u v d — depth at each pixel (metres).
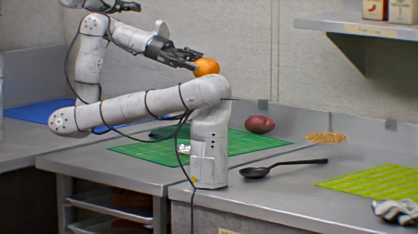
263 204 2.938
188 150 3.475
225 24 3.825
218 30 3.849
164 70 4.038
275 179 3.174
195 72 3.105
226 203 2.989
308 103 3.677
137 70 4.120
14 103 4.190
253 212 2.938
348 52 3.425
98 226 3.521
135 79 4.136
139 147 3.532
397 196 2.989
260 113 3.787
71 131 3.194
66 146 3.558
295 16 3.640
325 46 3.591
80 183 4.431
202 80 2.997
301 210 2.885
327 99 3.627
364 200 2.968
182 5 3.926
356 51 3.454
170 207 3.406
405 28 3.116
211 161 3.045
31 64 4.216
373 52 3.484
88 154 3.457
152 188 3.148
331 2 3.543
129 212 3.357
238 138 3.646
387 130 3.490
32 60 4.216
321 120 3.638
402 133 3.458
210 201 3.023
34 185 4.348
